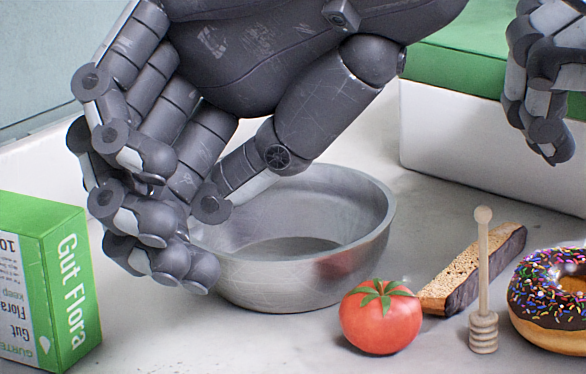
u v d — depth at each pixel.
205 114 0.842
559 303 0.934
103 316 1.038
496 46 1.147
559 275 0.979
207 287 0.788
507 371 0.942
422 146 1.218
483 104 1.156
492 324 0.952
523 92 0.955
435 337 0.986
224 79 0.806
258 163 0.838
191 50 0.790
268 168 0.839
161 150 0.728
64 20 1.135
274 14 0.774
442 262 1.085
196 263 0.782
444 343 0.978
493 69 1.136
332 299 1.023
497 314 1.010
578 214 1.133
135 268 0.773
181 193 0.834
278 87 0.822
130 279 1.088
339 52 0.802
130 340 1.005
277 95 0.825
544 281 0.961
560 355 0.956
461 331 0.991
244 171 0.843
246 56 0.797
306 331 1.003
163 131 0.814
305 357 0.972
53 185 1.145
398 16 0.773
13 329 0.971
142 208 0.738
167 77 0.797
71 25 1.142
